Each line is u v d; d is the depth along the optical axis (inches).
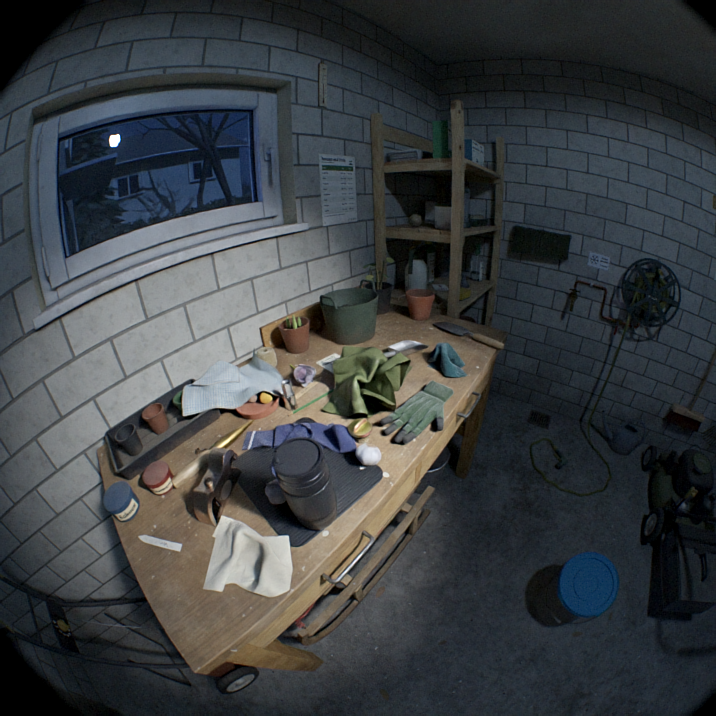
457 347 39.07
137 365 24.90
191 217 27.25
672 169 30.48
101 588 18.87
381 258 53.81
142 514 16.18
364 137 41.73
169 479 18.81
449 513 51.88
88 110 9.84
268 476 21.16
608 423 60.17
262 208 34.96
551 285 62.33
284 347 40.49
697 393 42.83
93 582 17.89
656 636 17.09
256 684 21.54
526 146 49.91
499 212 59.73
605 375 61.72
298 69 26.27
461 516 51.03
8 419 10.45
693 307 39.90
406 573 41.56
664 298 40.47
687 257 36.98
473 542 45.79
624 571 32.44
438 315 49.00
